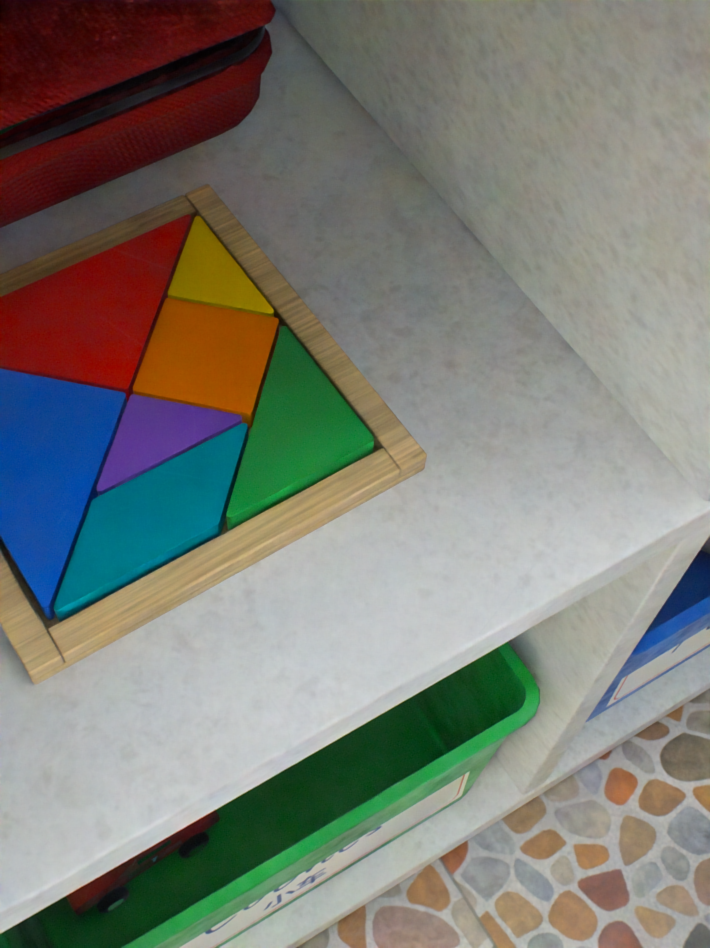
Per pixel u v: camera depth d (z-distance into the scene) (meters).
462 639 0.367
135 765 0.343
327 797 0.694
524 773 0.678
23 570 0.359
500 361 0.422
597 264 0.387
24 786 0.339
